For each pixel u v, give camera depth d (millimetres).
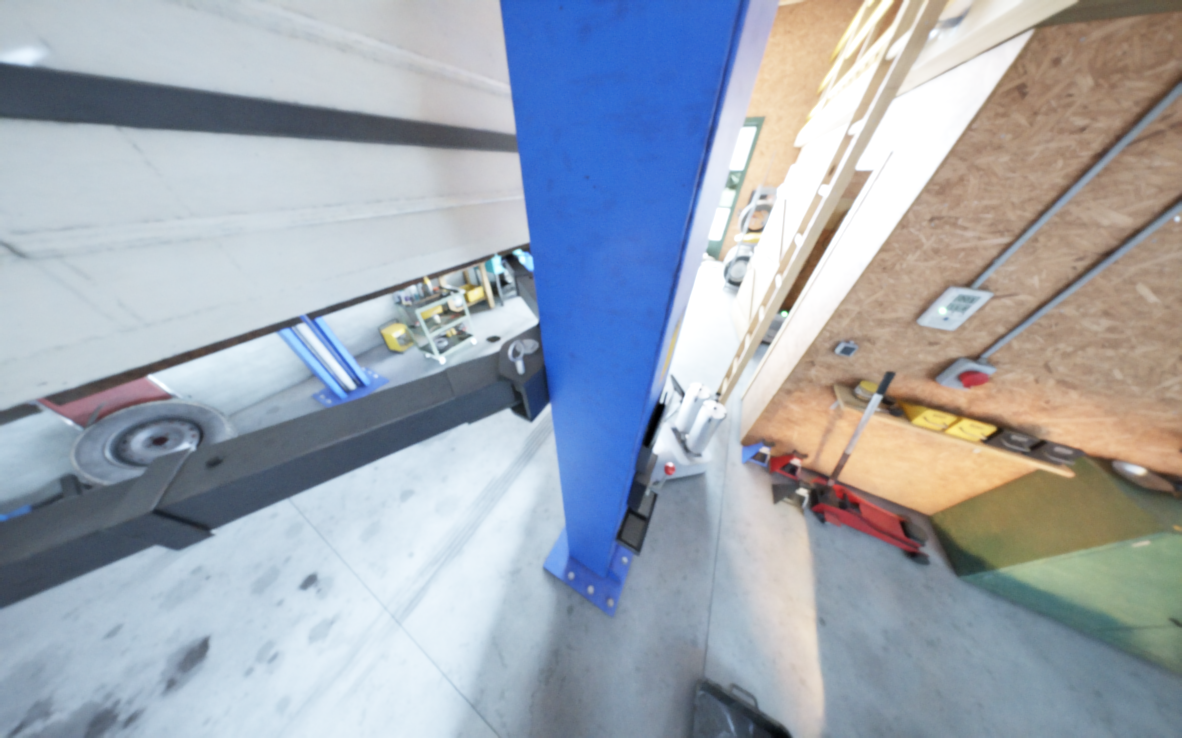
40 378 386
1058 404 1248
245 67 440
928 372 1415
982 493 1618
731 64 218
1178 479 1162
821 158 3080
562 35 258
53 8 317
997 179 989
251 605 1447
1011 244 1056
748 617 1441
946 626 1426
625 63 248
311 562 1606
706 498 1956
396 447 530
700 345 3639
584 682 1251
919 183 1106
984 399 1367
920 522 1847
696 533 1768
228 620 1398
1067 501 1285
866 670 1296
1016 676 1288
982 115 932
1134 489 1158
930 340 1338
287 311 594
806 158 4113
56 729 1125
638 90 254
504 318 4178
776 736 1119
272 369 2675
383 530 1751
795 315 2057
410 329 2967
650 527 1793
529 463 2161
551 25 258
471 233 928
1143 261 942
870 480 1937
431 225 796
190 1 384
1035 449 1233
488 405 609
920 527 1697
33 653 1294
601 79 263
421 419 527
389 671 1268
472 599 1482
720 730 1148
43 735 1112
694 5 209
